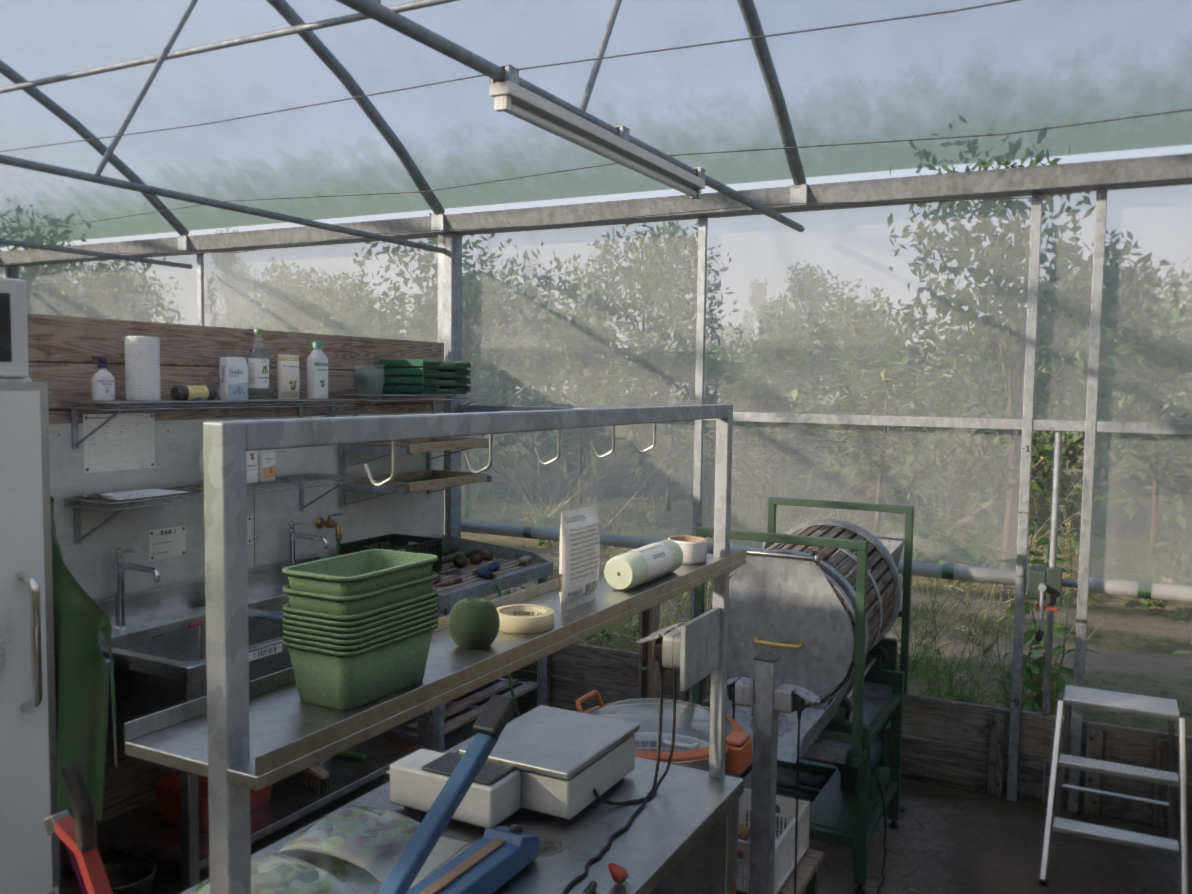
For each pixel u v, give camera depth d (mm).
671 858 1915
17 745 2640
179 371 3899
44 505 2677
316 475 4433
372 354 4905
